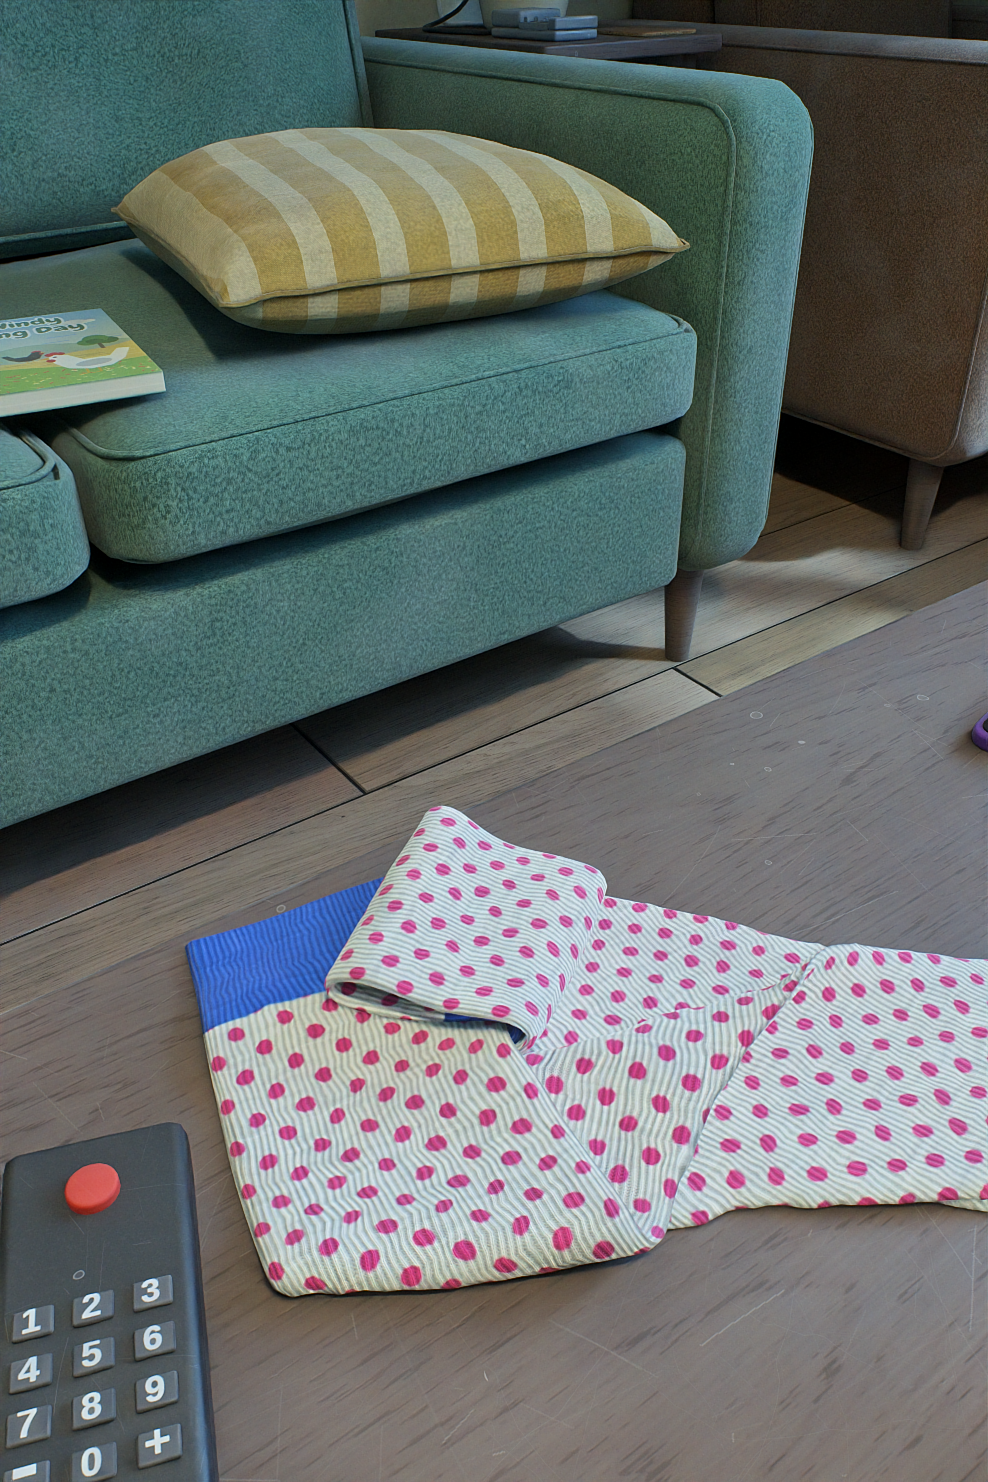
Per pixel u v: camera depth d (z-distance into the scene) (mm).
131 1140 307
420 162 982
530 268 964
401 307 939
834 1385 269
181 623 927
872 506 1763
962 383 1442
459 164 980
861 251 1472
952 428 1474
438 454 961
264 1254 290
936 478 1573
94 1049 353
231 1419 265
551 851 427
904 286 1441
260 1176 312
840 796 452
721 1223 303
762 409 1179
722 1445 259
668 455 1162
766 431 1197
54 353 894
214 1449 251
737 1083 332
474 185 956
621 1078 323
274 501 892
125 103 1226
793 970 372
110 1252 281
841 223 1483
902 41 1384
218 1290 290
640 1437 261
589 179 1002
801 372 1613
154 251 1104
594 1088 323
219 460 851
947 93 1322
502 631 1135
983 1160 311
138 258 1198
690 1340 278
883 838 431
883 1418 263
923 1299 286
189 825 1149
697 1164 313
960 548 1644
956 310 1402
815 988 355
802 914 398
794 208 1081
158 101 1242
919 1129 319
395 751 1248
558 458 1124
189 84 1251
